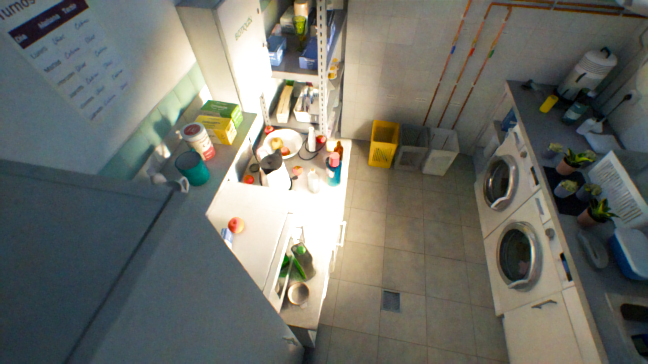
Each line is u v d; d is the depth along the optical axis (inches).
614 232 51.37
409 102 100.58
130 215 10.55
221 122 38.56
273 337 31.06
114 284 9.09
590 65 70.18
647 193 59.37
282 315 45.27
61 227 10.22
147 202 10.91
